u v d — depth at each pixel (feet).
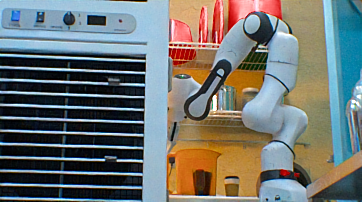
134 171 6.601
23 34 6.515
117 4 6.715
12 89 6.757
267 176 7.120
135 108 6.399
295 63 7.387
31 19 6.559
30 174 6.248
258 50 10.755
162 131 6.335
